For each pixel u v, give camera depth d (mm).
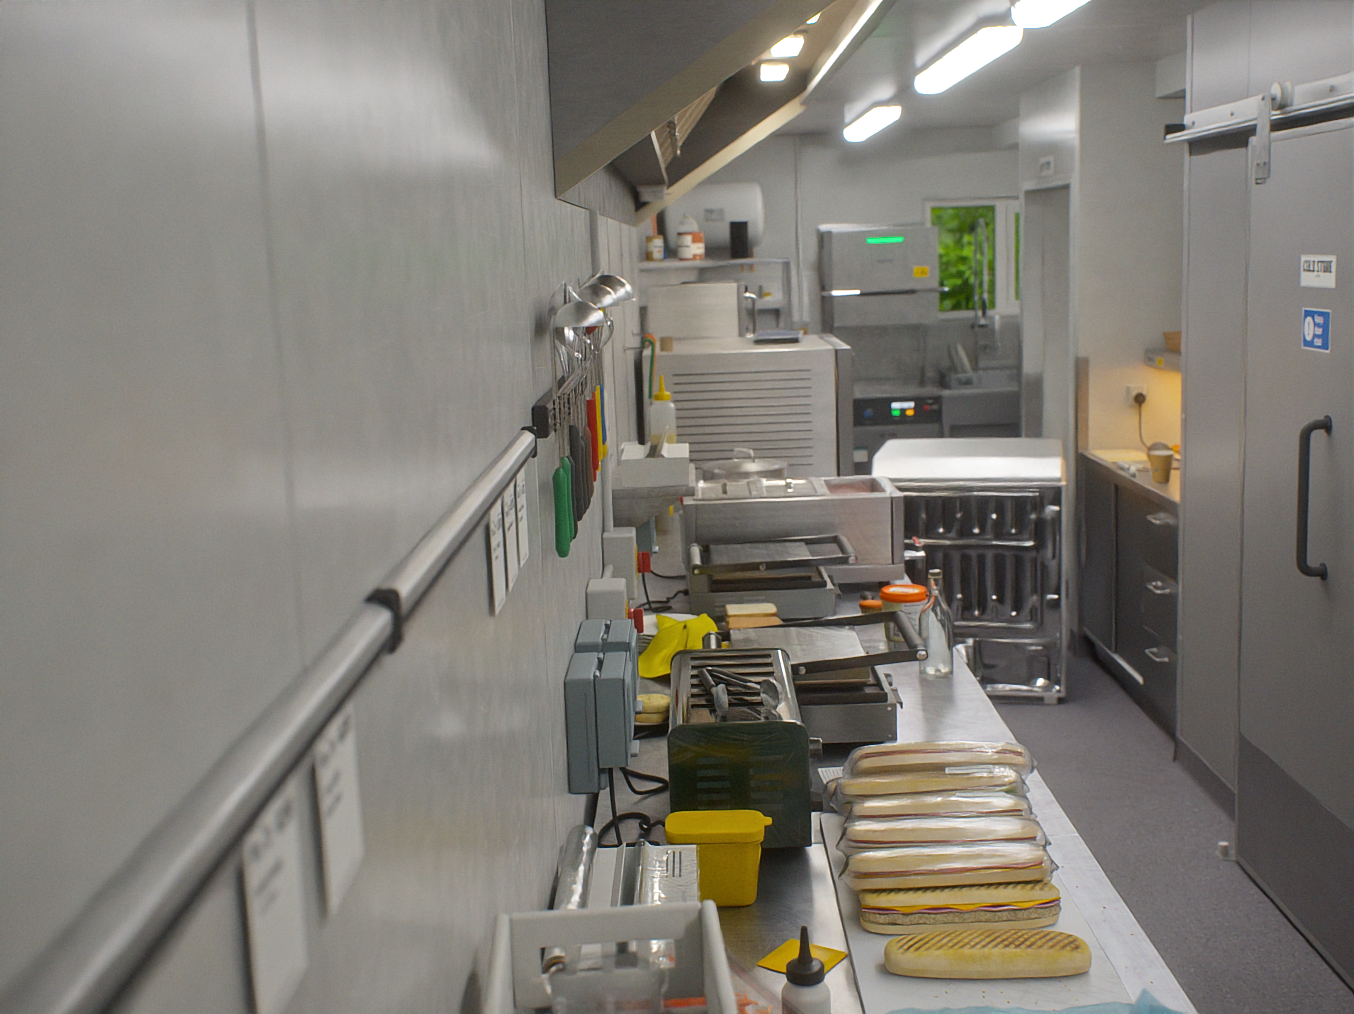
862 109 8133
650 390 4764
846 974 2002
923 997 1905
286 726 710
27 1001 447
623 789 2714
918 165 9865
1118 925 2115
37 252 492
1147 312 6587
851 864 2109
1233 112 4632
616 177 4571
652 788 2714
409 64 1176
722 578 3822
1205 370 4993
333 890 816
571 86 2411
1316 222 3809
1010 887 2077
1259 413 4232
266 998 689
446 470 1276
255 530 720
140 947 513
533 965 1361
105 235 549
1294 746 4074
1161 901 4326
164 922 537
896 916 2065
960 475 6072
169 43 626
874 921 2074
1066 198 7591
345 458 910
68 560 506
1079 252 6547
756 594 3821
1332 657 3808
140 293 582
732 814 2256
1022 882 2100
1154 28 5335
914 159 9859
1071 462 6794
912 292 9243
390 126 1090
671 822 2228
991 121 9374
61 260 510
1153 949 2042
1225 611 4888
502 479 1508
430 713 1160
